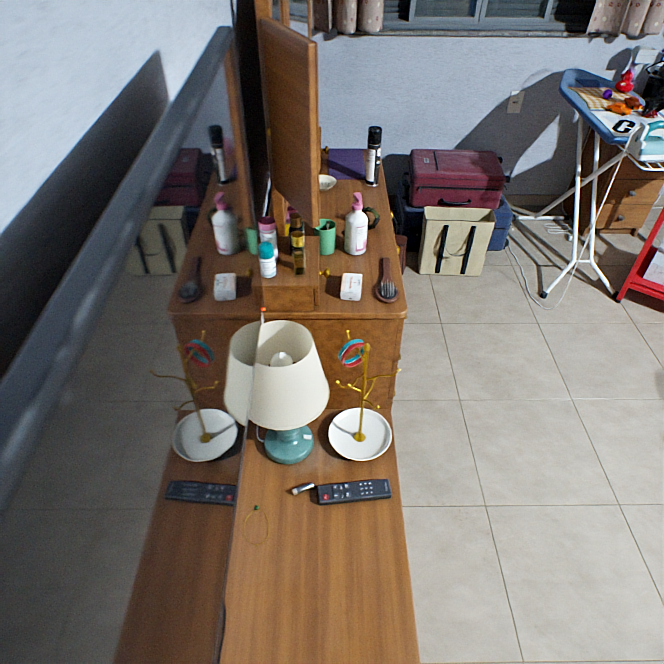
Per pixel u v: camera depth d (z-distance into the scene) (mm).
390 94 2886
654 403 2174
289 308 1422
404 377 2265
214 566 499
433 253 2710
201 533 447
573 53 2751
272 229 1356
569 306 2633
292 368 986
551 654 1489
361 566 1059
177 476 376
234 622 979
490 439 2031
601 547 1721
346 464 1234
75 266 257
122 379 275
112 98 520
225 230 557
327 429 1308
